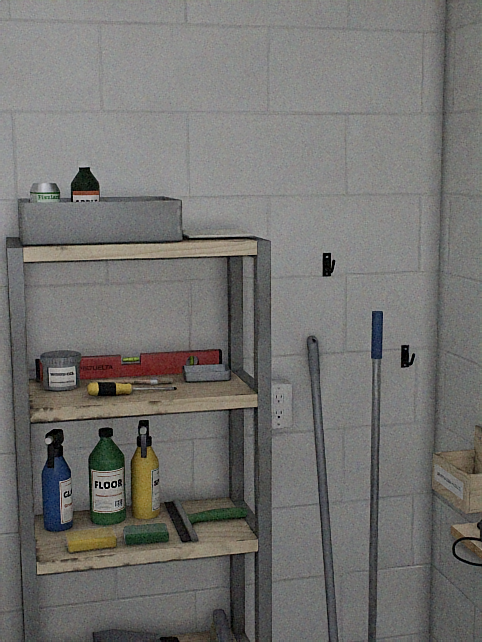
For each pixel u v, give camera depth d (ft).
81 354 7.651
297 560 8.390
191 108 7.558
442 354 8.285
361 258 8.096
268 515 7.187
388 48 7.868
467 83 7.623
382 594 8.646
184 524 7.415
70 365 7.140
